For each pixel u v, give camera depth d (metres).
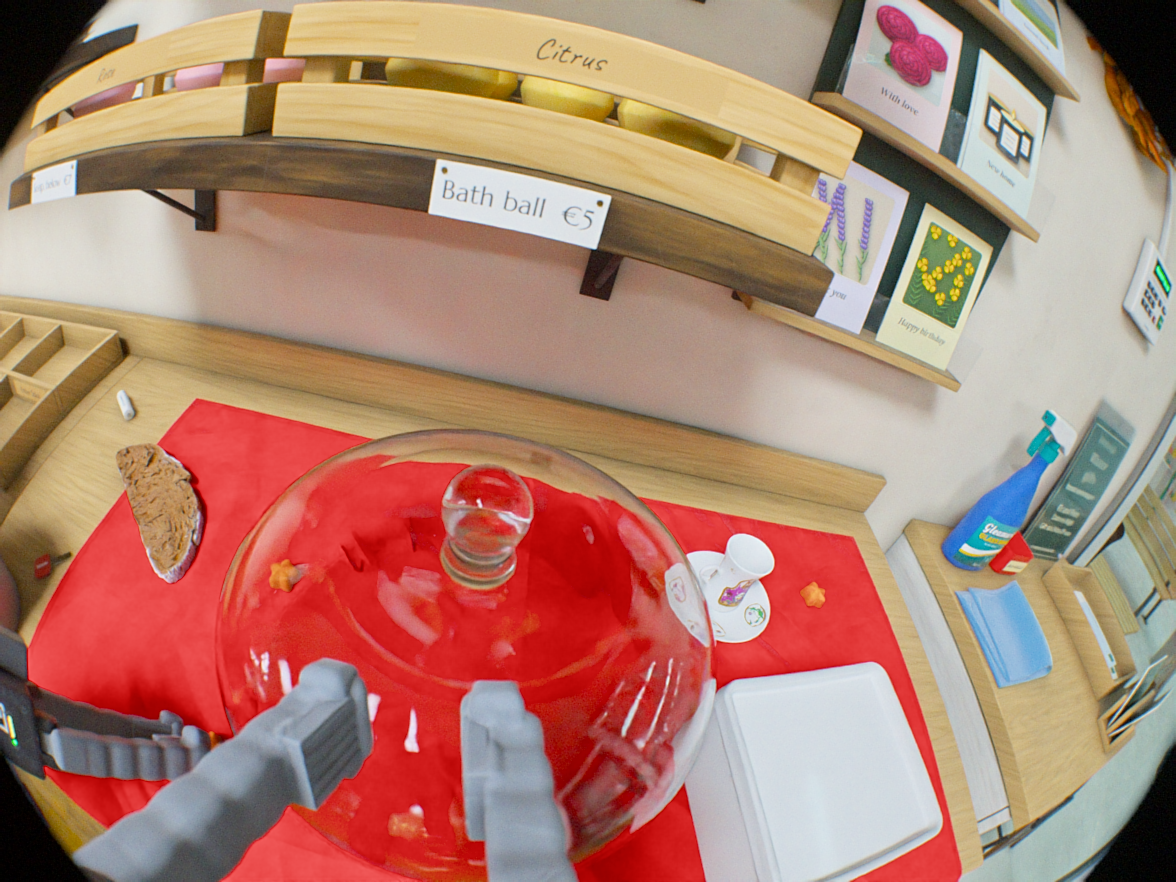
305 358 0.511
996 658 0.473
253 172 0.194
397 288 0.480
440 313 0.499
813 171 0.218
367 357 0.520
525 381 0.549
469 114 0.199
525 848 0.082
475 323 0.506
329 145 0.191
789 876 0.201
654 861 0.266
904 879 0.255
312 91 0.183
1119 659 0.504
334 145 0.192
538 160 0.214
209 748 0.211
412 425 0.547
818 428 0.581
